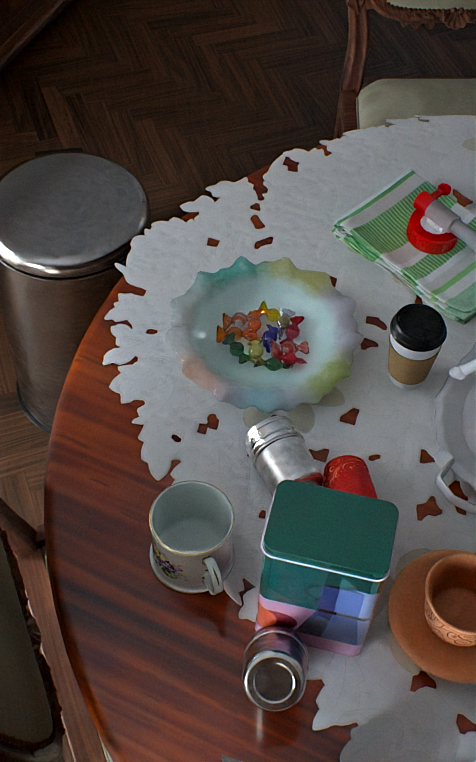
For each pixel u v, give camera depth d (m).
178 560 1.089
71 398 1.287
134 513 1.197
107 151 2.689
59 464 1.231
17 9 2.719
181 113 2.786
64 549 1.167
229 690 1.080
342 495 0.996
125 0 3.071
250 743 1.049
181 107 2.800
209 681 1.085
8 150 2.678
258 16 3.048
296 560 0.963
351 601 1.004
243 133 2.748
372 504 0.991
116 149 2.695
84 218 1.821
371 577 0.955
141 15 3.032
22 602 1.334
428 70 2.929
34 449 2.156
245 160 2.688
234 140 2.731
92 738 1.374
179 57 2.924
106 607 1.128
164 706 1.068
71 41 2.949
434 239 1.416
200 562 1.091
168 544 1.167
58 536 1.176
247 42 2.975
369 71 2.918
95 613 1.124
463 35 3.029
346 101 2.148
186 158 2.684
